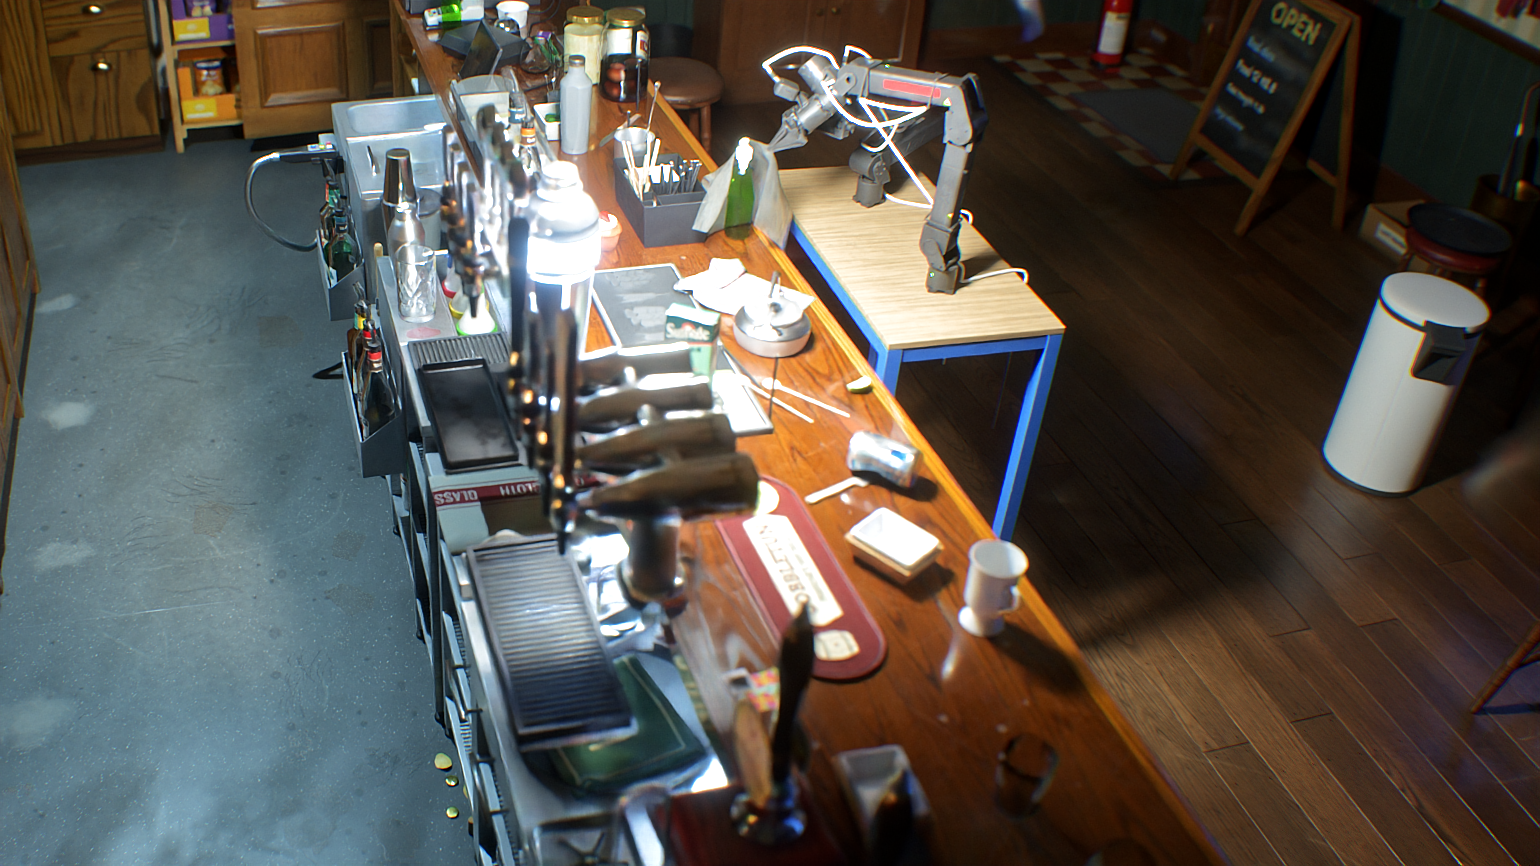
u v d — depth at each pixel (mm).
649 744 2263
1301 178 5803
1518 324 4817
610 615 2246
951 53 6867
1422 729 3243
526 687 2082
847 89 2853
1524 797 3051
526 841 2124
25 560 3824
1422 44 5278
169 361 4642
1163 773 1860
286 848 3039
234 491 4074
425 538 3266
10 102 5683
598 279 2950
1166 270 5125
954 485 2391
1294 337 4738
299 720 3349
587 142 3481
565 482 1836
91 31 5584
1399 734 3233
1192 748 3227
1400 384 3817
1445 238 4368
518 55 3959
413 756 3256
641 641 2204
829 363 2705
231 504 4024
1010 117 6284
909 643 2079
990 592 2039
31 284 4844
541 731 2013
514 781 2220
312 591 3723
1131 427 4302
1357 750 3198
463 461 2468
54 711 3366
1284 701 3339
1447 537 3838
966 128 2711
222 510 4002
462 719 2424
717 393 2601
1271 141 5221
